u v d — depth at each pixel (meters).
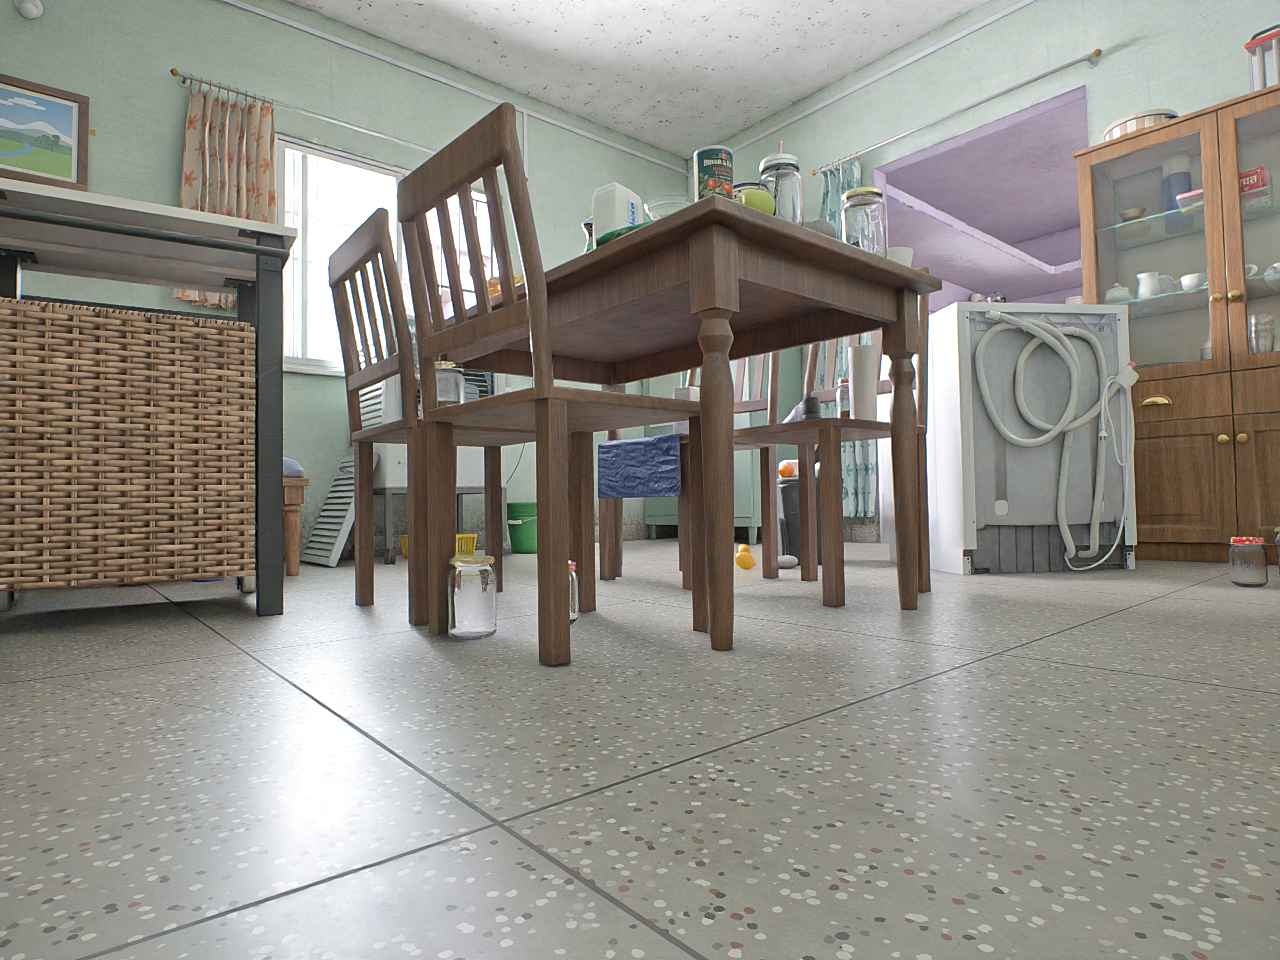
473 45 3.754
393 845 0.540
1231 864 0.485
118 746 0.770
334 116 3.507
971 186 5.581
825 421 1.665
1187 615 1.464
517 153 1.116
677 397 2.272
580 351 2.246
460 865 0.508
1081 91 3.191
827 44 3.794
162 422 1.583
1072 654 1.135
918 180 5.464
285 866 0.509
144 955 0.407
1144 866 0.486
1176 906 0.437
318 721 0.854
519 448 4.114
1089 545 2.386
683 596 1.911
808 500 2.166
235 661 1.192
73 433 1.495
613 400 1.213
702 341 1.236
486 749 0.749
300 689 1.005
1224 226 2.461
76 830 0.568
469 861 0.514
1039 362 2.334
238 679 1.067
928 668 1.065
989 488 2.305
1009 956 0.395
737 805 0.601
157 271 2.014
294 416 3.345
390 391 3.074
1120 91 3.032
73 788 0.654
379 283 1.550
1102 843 0.520
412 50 3.777
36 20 2.774
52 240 1.761
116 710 0.909
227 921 0.441
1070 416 2.262
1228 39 2.746
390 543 3.051
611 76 4.056
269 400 1.701
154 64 3.027
